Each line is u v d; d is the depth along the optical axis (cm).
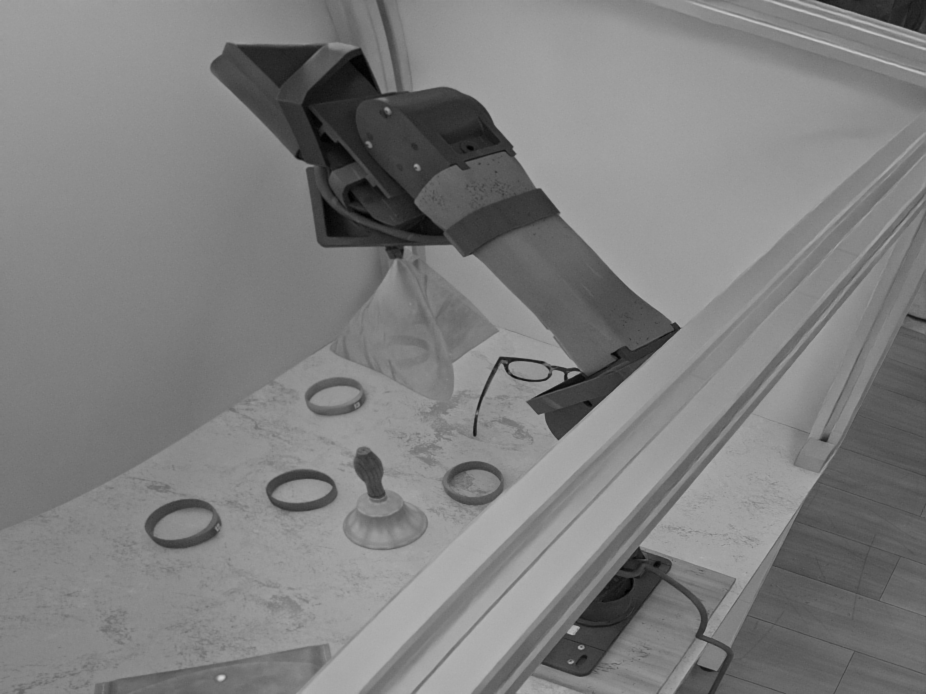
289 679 77.7
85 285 76.2
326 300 105.3
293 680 77.7
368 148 52.9
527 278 54.1
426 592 25.3
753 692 184.7
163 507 86.5
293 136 54.1
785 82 81.3
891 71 74.2
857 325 103.6
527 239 53.2
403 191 54.7
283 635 82.4
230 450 95.4
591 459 30.6
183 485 90.7
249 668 77.3
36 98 69.4
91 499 86.9
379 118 50.4
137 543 84.8
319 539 90.8
